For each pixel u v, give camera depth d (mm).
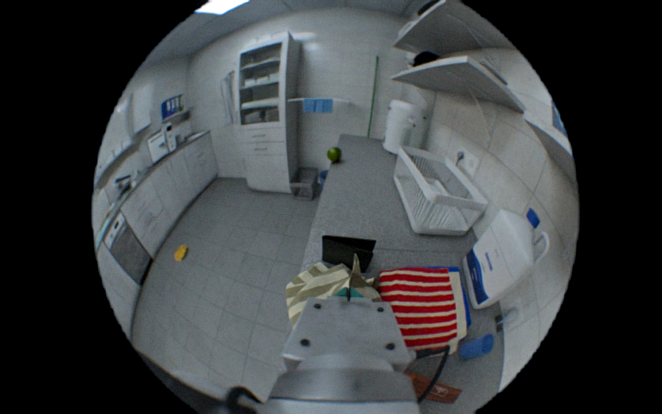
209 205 1811
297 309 252
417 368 180
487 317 226
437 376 52
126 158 497
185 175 1519
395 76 703
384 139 974
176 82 869
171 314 649
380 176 722
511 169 276
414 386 113
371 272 370
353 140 1107
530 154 169
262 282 1175
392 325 101
